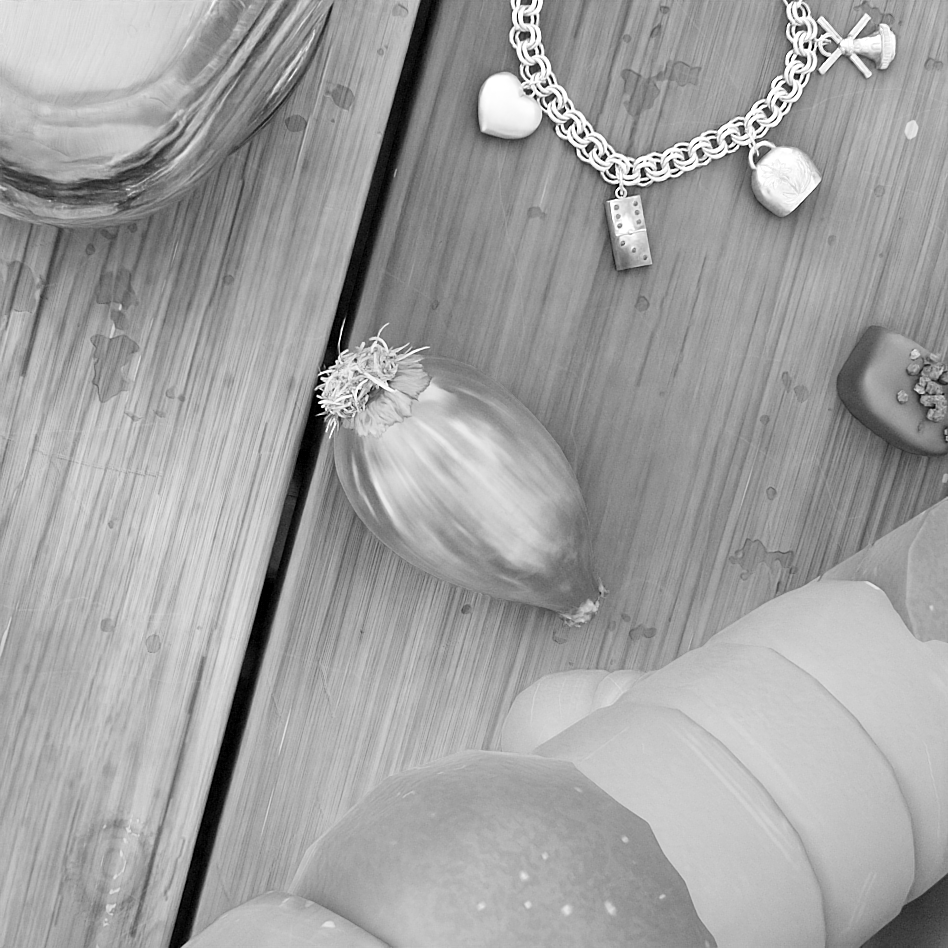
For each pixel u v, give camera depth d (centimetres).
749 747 7.1
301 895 6.7
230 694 31.1
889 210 32.0
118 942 31.3
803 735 7.1
